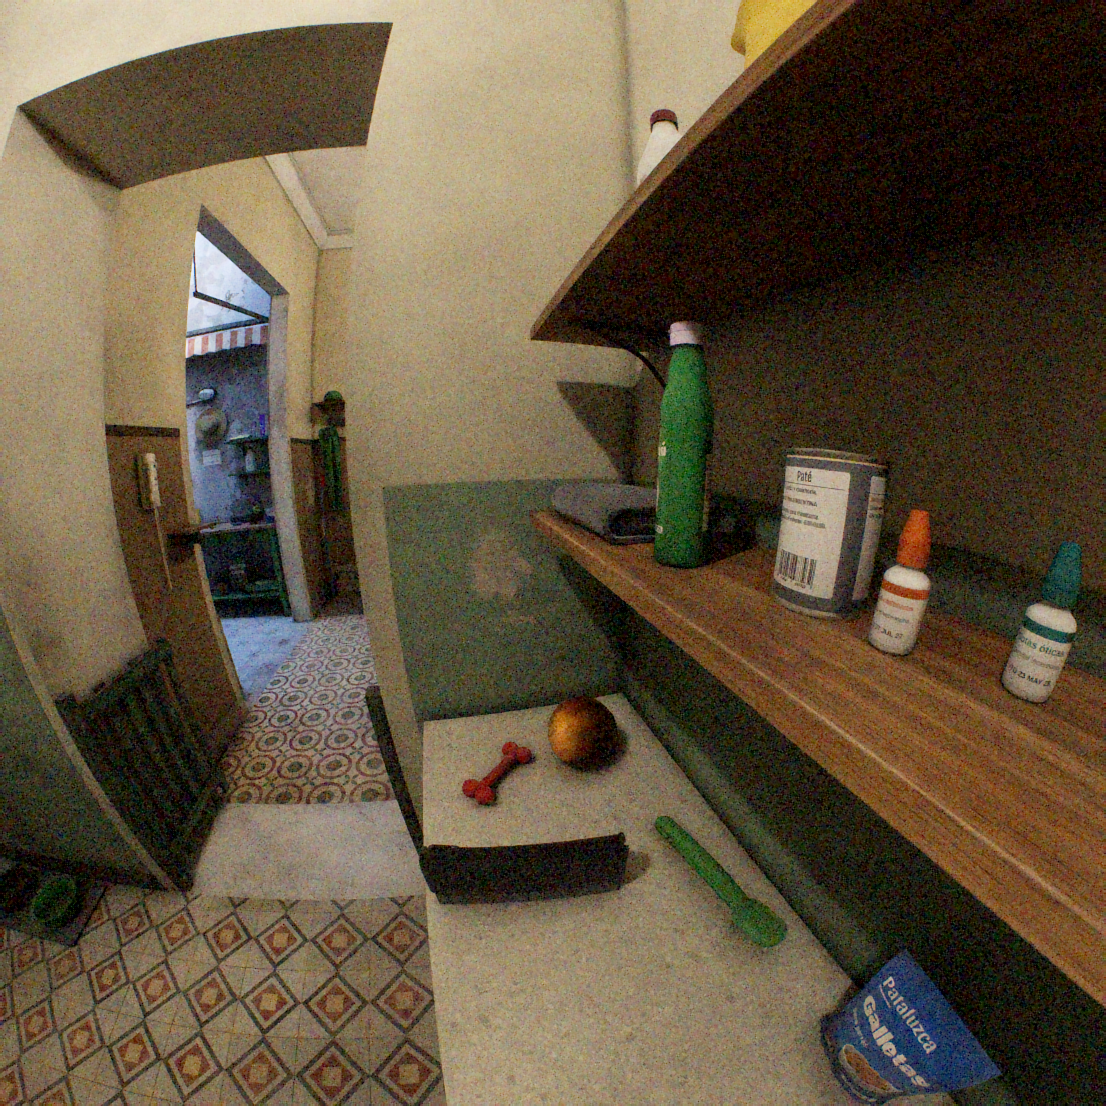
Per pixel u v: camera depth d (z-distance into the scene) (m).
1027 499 0.163
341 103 0.512
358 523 0.649
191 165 0.508
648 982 0.292
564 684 0.869
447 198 0.518
